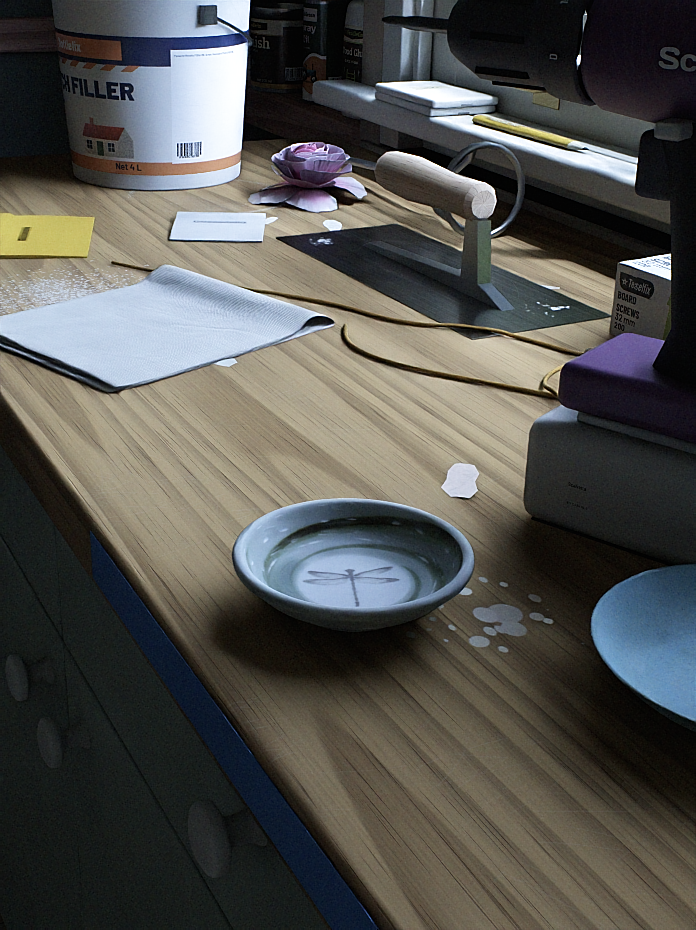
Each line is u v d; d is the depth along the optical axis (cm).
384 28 133.9
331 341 81.9
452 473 64.0
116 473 63.1
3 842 121.1
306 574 52.7
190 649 49.0
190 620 50.8
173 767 65.0
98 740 78.8
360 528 55.4
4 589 98.5
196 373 76.0
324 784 41.8
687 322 53.8
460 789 41.8
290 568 52.9
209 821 52.6
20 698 86.5
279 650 49.0
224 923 61.6
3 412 71.3
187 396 72.6
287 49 165.1
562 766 43.0
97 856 84.8
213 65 116.6
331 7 154.6
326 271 96.5
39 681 87.6
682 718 42.3
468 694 46.7
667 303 79.6
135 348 78.5
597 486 56.6
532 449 58.2
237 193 119.5
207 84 116.9
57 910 101.5
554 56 52.7
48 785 96.0
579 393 56.1
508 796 41.5
